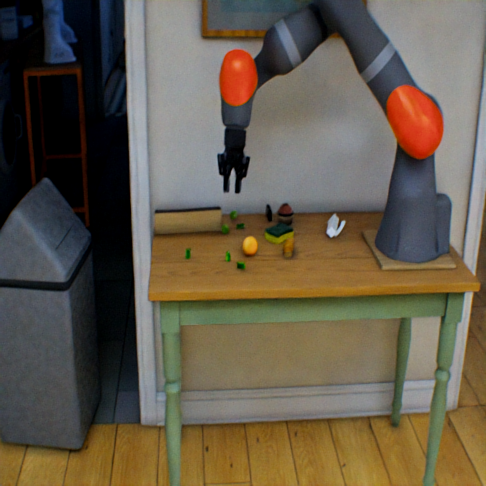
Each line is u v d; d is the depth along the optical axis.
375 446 2.792
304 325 2.815
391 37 2.472
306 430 2.875
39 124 5.804
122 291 3.878
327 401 2.923
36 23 5.859
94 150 6.089
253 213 2.640
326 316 2.202
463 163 2.653
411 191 2.220
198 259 2.272
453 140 2.619
